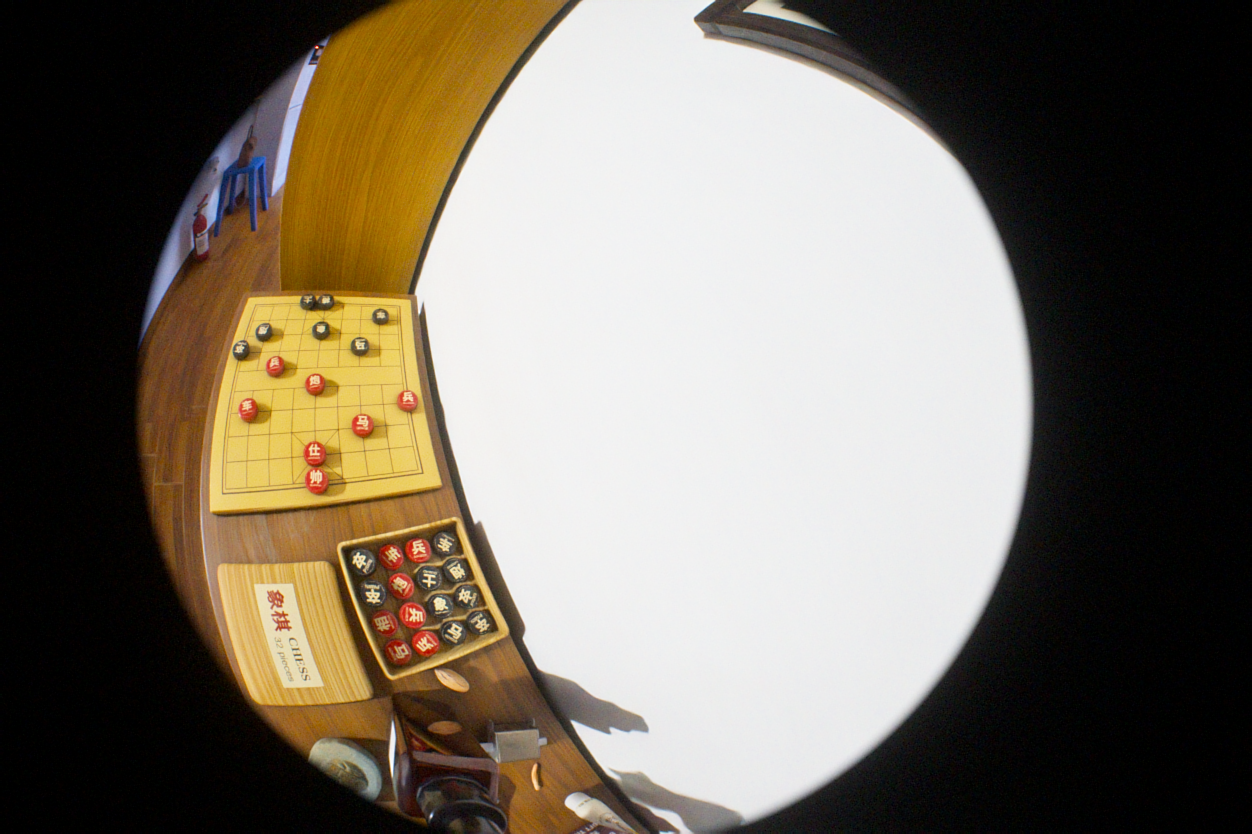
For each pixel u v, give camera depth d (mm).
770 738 84
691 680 134
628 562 173
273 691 79
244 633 96
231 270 758
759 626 109
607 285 175
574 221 193
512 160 261
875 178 59
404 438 341
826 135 68
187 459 404
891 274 67
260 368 242
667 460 152
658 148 136
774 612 105
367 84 175
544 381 226
